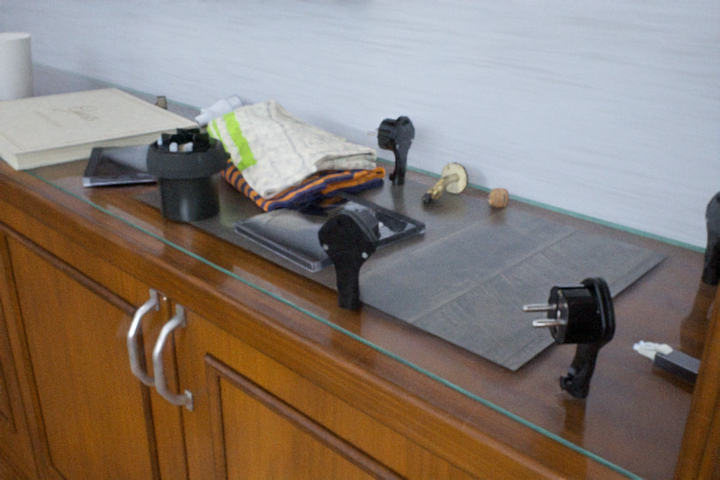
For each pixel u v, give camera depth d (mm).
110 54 1354
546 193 786
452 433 436
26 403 1126
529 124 777
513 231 709
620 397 468
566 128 748
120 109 1082
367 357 499
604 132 720
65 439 1041
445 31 818
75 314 875
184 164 688
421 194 806
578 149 745
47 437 1100
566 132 749
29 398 1107
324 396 560
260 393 616
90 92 1191
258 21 1035
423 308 561
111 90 1208
